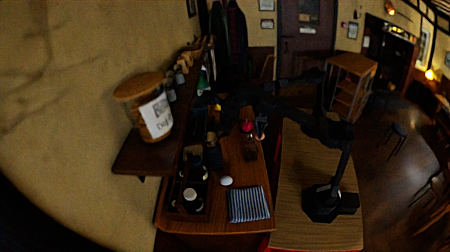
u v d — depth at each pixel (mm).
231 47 1992
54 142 211
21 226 88
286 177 801
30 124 155
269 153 1970
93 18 287
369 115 2248
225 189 712
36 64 156
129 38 475
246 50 2063
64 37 212
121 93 337
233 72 2256
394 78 2699
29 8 95
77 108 277
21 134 134
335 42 2141
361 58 1744
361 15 1717
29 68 141
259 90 477
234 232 562
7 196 80
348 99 2229
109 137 389
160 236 567
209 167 710
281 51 2356
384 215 1040
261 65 2531
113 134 408
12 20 68
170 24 887
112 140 401
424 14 981
